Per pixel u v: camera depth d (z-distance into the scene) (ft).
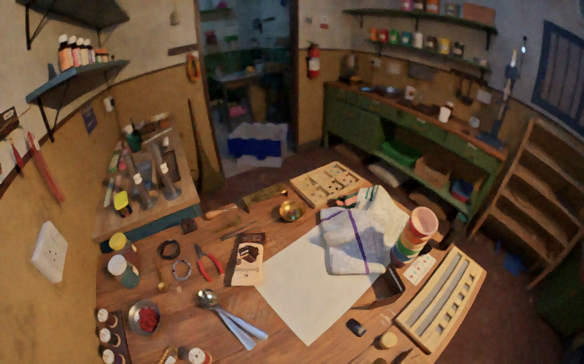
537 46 1.886
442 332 1.053
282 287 1.545
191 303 1.374
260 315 1.350
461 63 4.020
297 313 1.367
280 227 2.064
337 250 1.755
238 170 7.495
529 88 2.578
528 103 2.747
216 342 1.145
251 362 1.051
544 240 2.789
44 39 0.740
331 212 2.074
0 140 0.375
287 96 10.599
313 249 1.846
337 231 1.772
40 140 0.930
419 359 0.904
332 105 7.295
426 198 5.573
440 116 4.263
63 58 0.866
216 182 6.283
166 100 4.715
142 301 1.222
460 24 3.394
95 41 2.347
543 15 1.272
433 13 3.474
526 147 2.705
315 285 1.557
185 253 1.764
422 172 5.606
